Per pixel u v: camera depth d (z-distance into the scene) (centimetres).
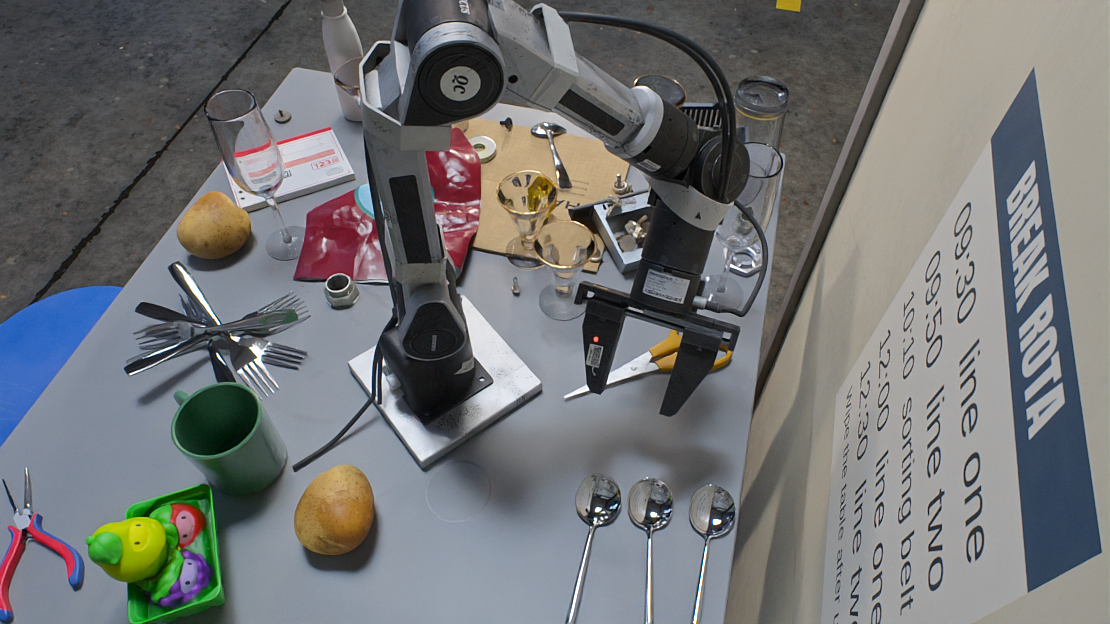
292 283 92.7
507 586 71.6
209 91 228.6
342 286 92.0
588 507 76.1
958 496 42.7
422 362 74.7
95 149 212.9
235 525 74.8
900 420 55.7
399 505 76.2
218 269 93.8
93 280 185.5
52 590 70.9
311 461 78.9
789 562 83.5
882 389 62.0
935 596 42.9
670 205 65.2
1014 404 38.3
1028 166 42.9
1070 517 31.3
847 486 66.3
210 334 84.8
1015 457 37.1
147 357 81.3
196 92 228.2
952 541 42.2
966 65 58.4
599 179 103.2
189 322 85.8
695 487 77.7
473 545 73.9
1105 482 29.5
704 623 69.9
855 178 93.0
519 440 80.6
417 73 48.0
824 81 235.3
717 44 245.9
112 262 188.9
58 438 80.0
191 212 91.6
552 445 80.3
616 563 73.0
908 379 55.9
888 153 78.2
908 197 66.9
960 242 51.2
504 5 51.5
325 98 113.4
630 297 68.6
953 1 66.0
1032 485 34.9
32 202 200.6
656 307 66.4
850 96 231.1
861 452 64.2
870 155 87.0
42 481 77.2
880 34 250.3
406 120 50.6
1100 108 36.2
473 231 96.0
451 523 75.2
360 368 83.8
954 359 47.7
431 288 67.1
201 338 84.1
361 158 105.8
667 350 86.2
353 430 81.0
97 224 196.4
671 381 68.6
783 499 94.9
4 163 209.2
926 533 46.2
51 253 190.4
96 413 81.8
